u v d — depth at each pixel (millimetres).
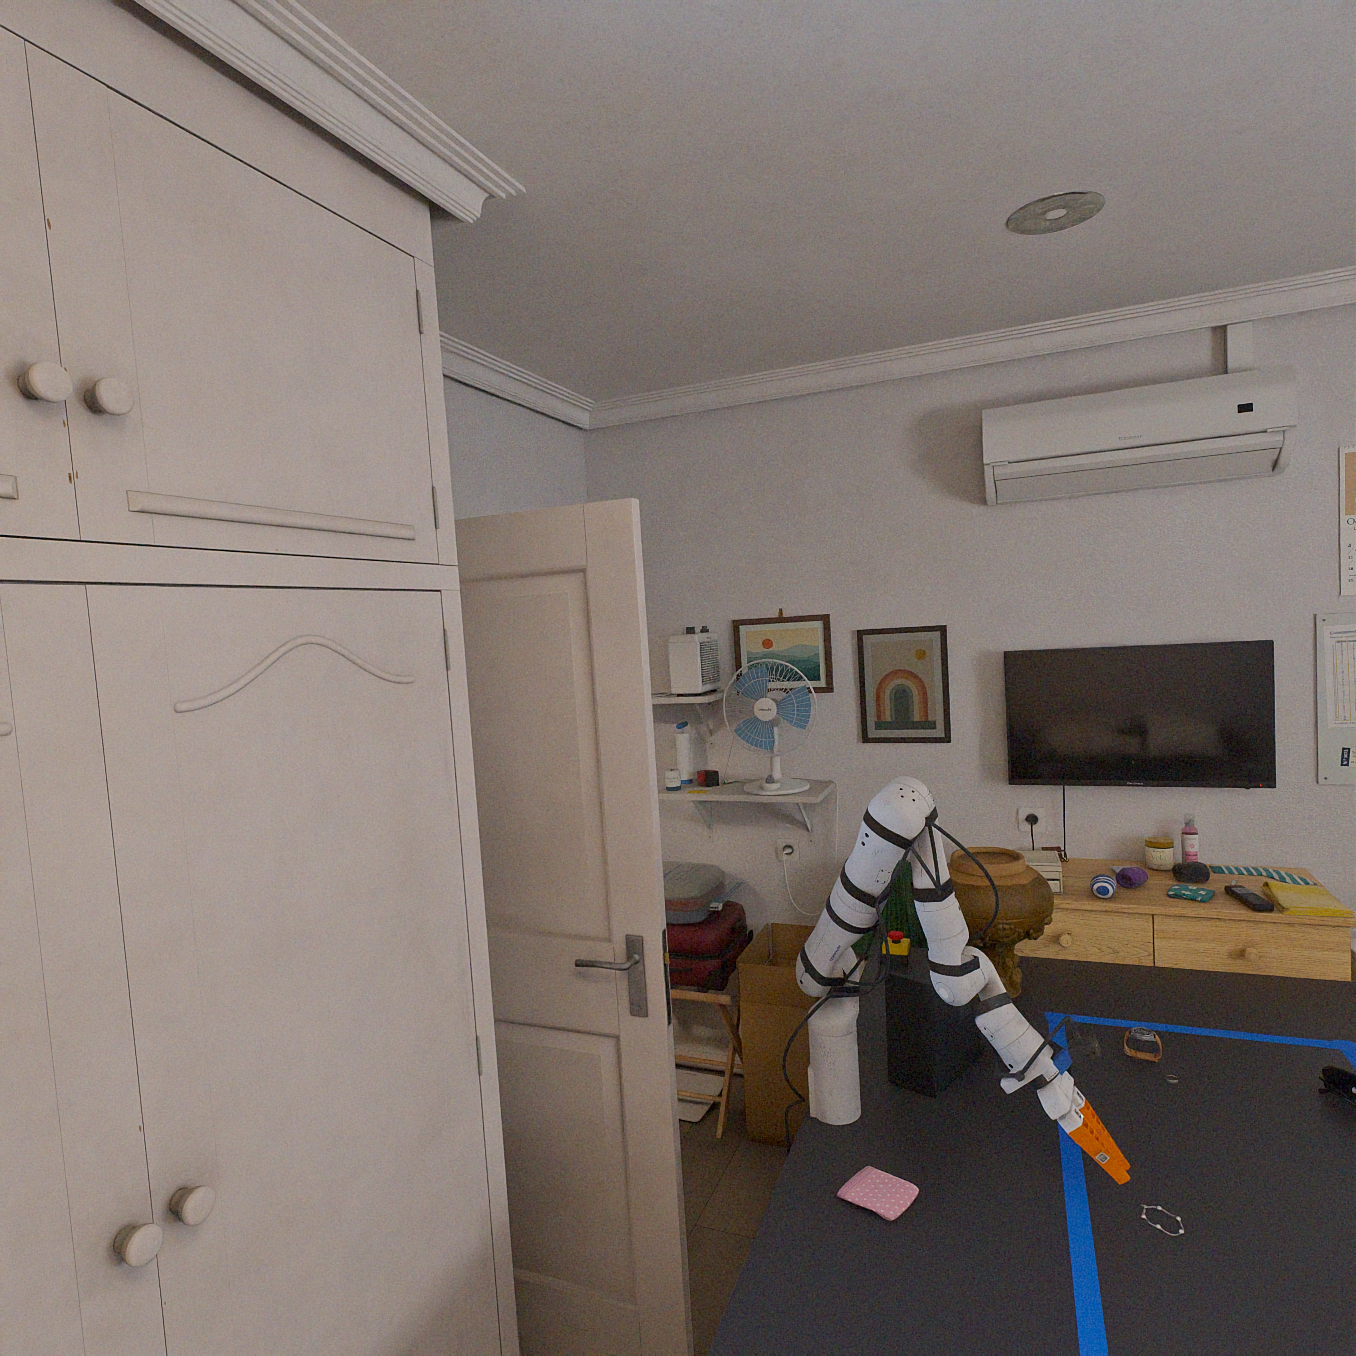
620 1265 1956
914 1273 1250
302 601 1268
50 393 915
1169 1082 1697
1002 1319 1161
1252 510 2548
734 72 1331
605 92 1360
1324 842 2551
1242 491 2553
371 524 1397
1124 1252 1266
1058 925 2420
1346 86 1476
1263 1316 1142
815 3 1193
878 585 2978
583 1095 1951
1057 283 2296
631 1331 1952
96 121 1010
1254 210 1933
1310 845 2565
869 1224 1355
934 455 2872
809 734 2907
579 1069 1950
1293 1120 1555
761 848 3224
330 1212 1282
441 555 1568
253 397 1200
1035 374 2736
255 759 1184
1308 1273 1209
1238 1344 1102
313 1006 1264
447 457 1594
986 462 2618
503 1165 1686
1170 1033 1888
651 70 1314
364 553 1388
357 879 1352
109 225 1020
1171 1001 2035
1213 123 1564
